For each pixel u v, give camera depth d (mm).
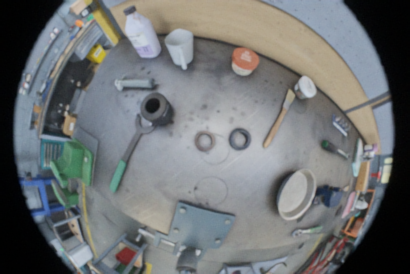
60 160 173
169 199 260
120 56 330
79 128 282
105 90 307
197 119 289
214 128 285
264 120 288
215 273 880
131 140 275
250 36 271
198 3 196
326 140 278
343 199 228
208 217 243
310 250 808
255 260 912
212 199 260
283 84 306
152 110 260
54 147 664
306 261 709
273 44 261
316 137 280
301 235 223
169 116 255
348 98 216
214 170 271
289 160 272
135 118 290
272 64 317
